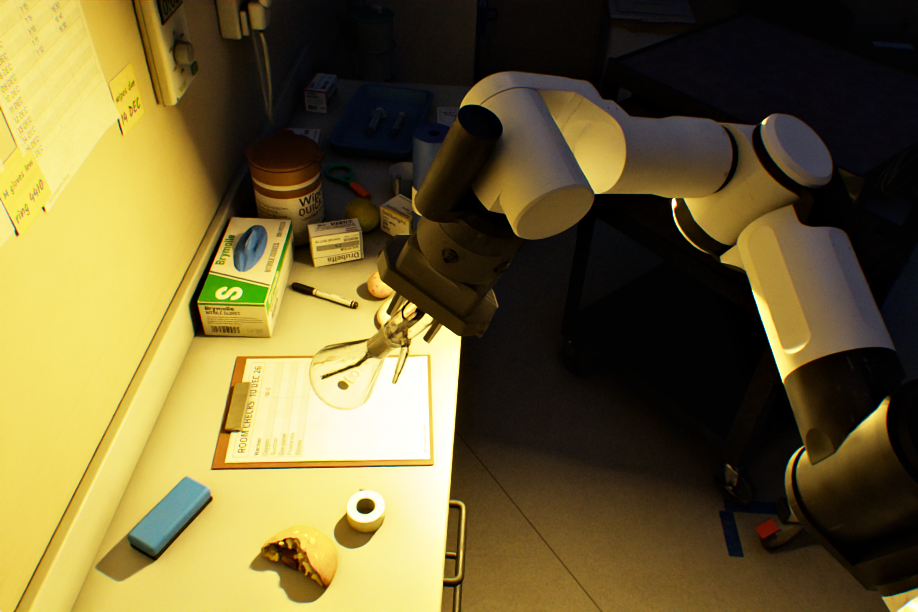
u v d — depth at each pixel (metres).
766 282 0.676
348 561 1.018
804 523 0.633
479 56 3.259
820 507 0.612
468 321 0.711
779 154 0.654
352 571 1.007
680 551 2.052
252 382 1.241
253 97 1.635
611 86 1.874
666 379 2.255
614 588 1.967
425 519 1.069
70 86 0.906
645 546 2.060
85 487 0.983
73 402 0.964
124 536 1.033
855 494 0.572
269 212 1.461
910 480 0.518
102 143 0.994
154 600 0.968
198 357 1.284
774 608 1.942
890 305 2.843
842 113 1.695
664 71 1.826
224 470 1.118
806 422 0.622
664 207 2.079
